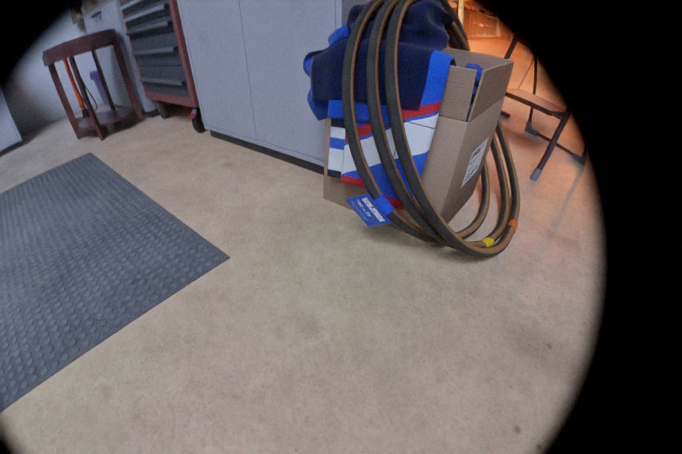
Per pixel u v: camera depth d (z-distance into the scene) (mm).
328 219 860
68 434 456
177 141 1490
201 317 631
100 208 1032
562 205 829
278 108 1015
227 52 1035
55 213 1047
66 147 1694
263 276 708
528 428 398
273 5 784
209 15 986
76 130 1748
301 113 952
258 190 1024
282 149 1117
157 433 457
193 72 1257
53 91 2321
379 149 549
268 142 1156
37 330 631
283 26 805
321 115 765
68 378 539
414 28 542
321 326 589
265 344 569
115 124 1936
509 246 711
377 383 493
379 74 564
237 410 480
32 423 468
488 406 438
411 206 577
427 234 659
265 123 1107
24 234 960
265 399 490
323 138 944
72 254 840
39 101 2275
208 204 982
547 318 542
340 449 422
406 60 512
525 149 1150
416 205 579
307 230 829
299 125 988
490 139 746
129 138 1636
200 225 893
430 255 712
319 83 678
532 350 497
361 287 656
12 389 517
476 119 554
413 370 503
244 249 790
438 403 455
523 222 779
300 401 483
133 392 514
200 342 585
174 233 869
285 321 605
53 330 627
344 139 735
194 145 1418
